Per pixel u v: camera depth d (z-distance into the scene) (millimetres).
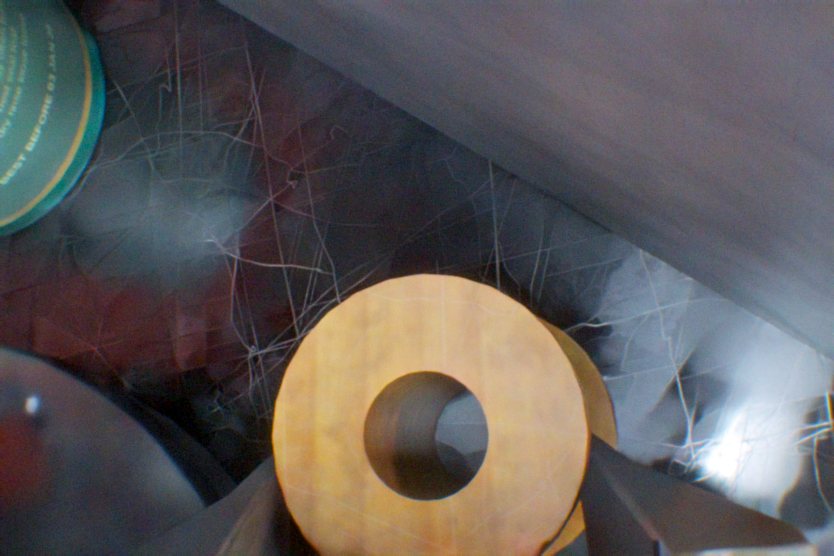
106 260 328
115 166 331
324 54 297
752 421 284
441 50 189
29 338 331
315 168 317
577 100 162
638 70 127
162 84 330
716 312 289
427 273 307
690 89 122
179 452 272
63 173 325
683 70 116
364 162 314
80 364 326
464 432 299
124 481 270
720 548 185
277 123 321
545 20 130
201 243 322
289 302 314
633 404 291
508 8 135
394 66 240
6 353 280
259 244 318
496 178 305
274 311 315
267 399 313
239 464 312
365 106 316
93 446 272
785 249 177
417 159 311
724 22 96
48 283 332
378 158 313
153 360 321
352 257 312
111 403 273
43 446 275
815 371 282
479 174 306
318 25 250
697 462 286
